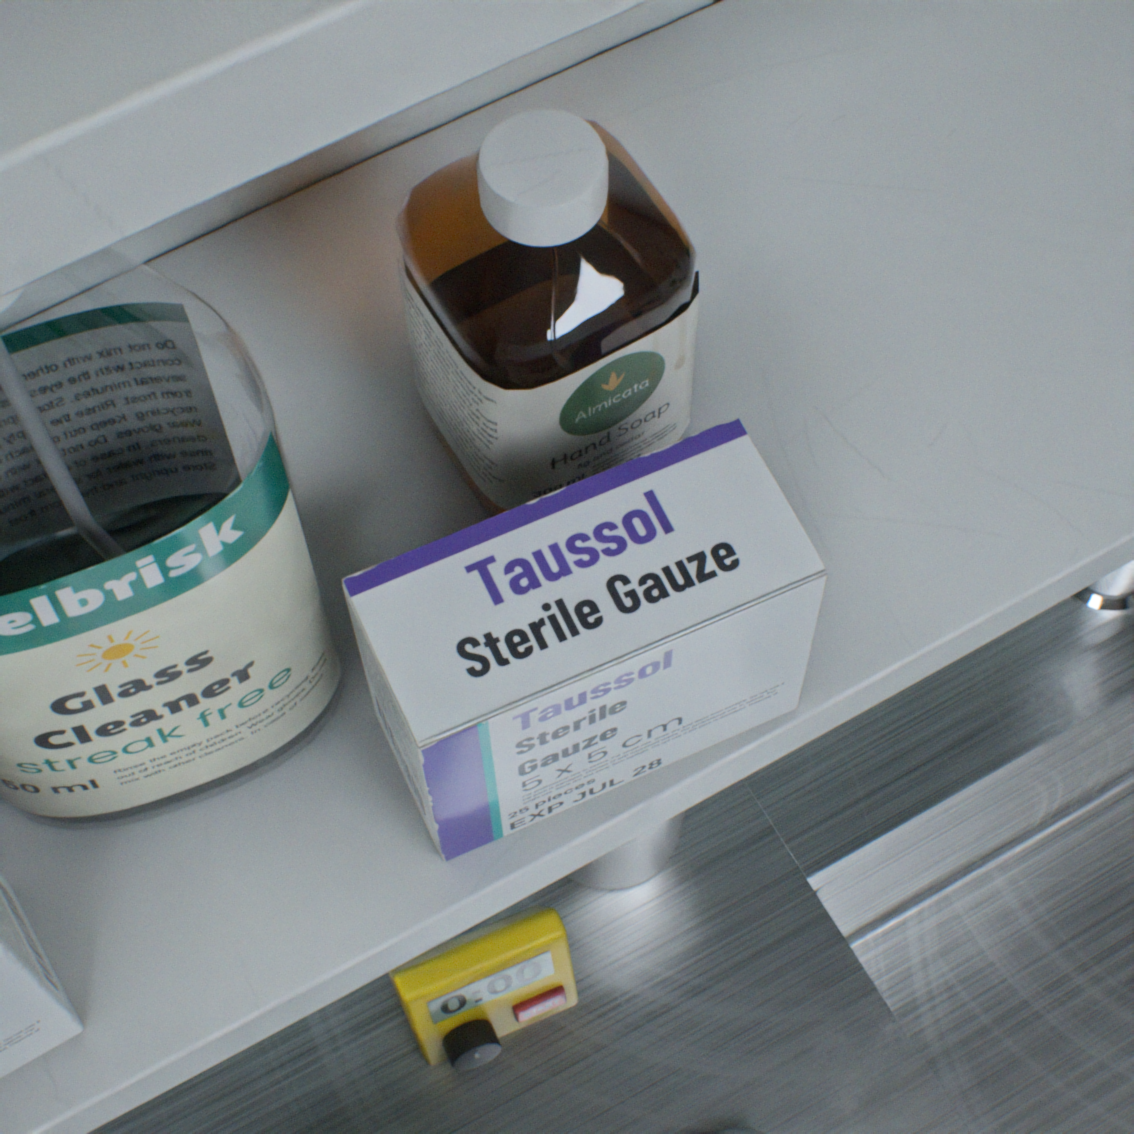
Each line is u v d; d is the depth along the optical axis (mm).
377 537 552
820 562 457
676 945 992
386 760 524
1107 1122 1135
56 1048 492
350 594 456
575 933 995
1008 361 573
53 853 514
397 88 237
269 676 474
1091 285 584
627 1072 965
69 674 430
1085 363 573
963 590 542
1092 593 1061
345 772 523
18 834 517
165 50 219
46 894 509
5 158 213
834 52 624
